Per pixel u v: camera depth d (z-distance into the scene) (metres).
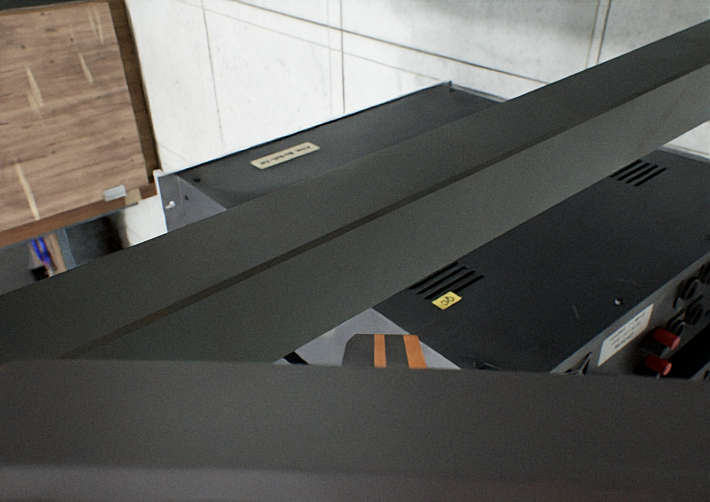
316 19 1.225
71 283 0.174
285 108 1.416
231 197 0.710
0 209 1.790
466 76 0.997
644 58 0.326
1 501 0.052
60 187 1.868
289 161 0.786
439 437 0.058
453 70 1.013
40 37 1.691
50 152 1.813
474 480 0.052
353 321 0.577
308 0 1.223
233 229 0.196
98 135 1.880
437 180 0.220
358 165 0.233
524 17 0.886
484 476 0.052
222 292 0.172
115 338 0.157
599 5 0.806
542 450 0.056
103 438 0.058
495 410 0.063
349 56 1.190
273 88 1.424
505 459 0.054
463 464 0.054
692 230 0.632
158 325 0.163
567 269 0.581
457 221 0.233
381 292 0.219
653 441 0.058
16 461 0.054
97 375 0.071
